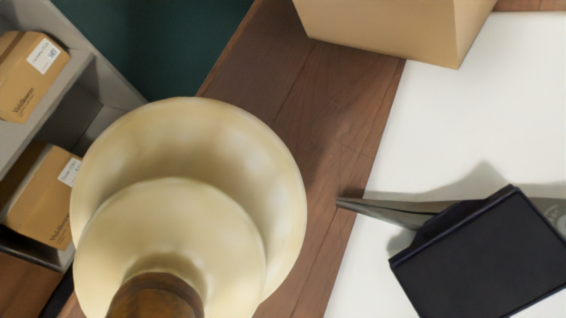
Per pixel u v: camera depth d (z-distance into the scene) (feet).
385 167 0.728
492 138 0.682
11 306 4.111
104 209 0.285
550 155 0.633
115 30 3.752
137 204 0.281
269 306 0.679
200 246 0.276
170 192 0.285
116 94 5.194
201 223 0.282
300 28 1.002
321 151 0.797
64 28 4.072
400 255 0.594
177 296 0.213
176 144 0.379
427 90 0.776
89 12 3.668
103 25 3.773
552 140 0.644
